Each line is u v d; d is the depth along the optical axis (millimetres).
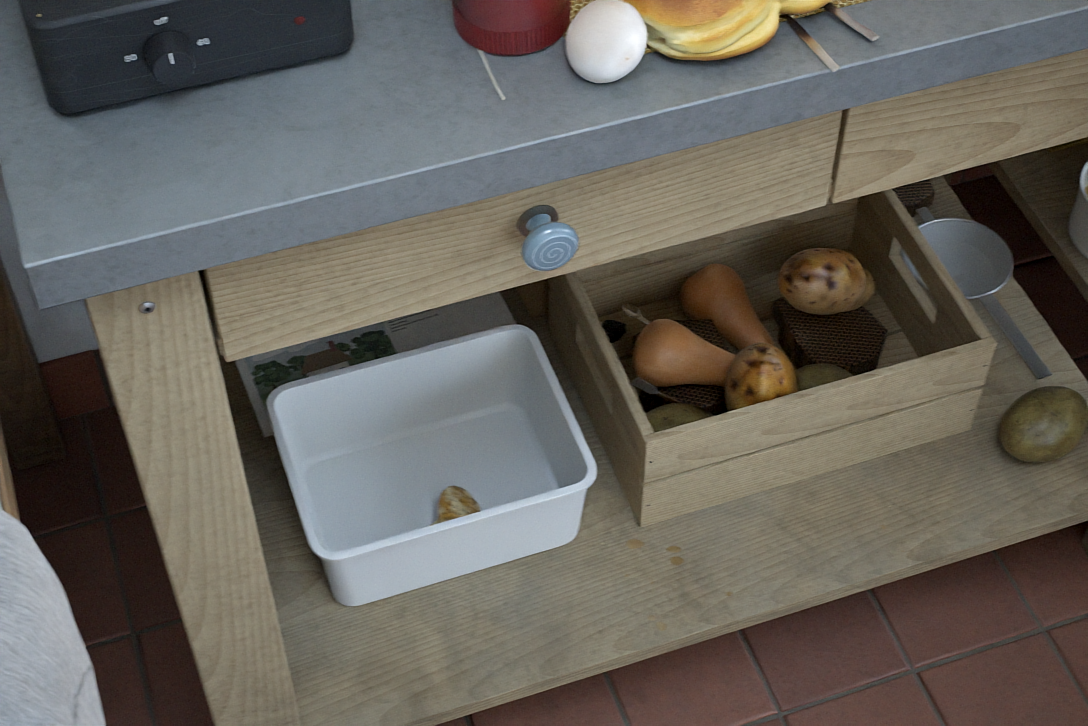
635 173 1136
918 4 1119
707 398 1732
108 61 1025
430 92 1067
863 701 1809
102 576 1909
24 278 1873
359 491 1730
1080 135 1266
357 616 1643
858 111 1165
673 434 1607
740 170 1169
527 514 1616
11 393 1901
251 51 1055
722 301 1806
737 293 1813
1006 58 1127
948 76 1121
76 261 987
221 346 1131
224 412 1172
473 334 1720
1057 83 1214
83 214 1002
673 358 1692
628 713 1801
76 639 859
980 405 1802
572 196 1132
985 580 1903
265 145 1038
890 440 1743
